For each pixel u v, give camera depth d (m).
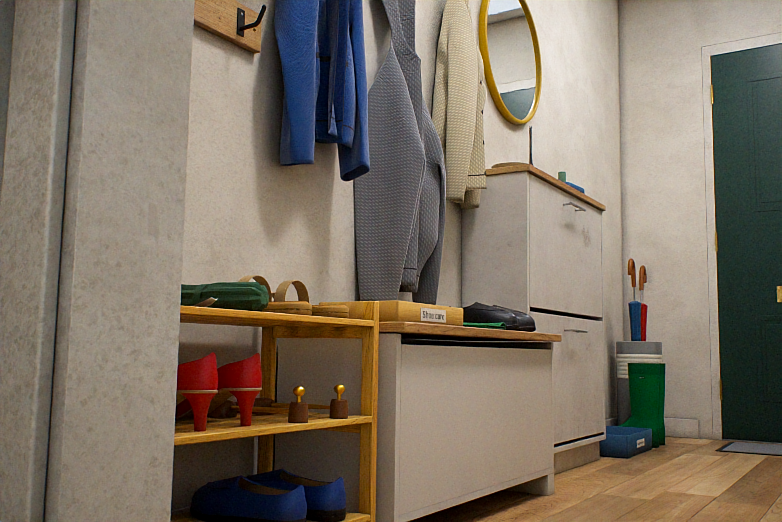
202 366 1.203
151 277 0.603
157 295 0.607
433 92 2.502
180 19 0.641
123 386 0.576
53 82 0.558
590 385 2.957
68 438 0.536
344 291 2.038
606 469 2.818
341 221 2.041
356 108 1.938
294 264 1.870
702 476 2.685
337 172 2.036
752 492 2.382
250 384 1.293
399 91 2.130
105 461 0.560
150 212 0.605
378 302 1.585
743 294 3.901
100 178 0.567
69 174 0.559
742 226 3.937
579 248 2.922
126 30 0.594
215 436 1.185
